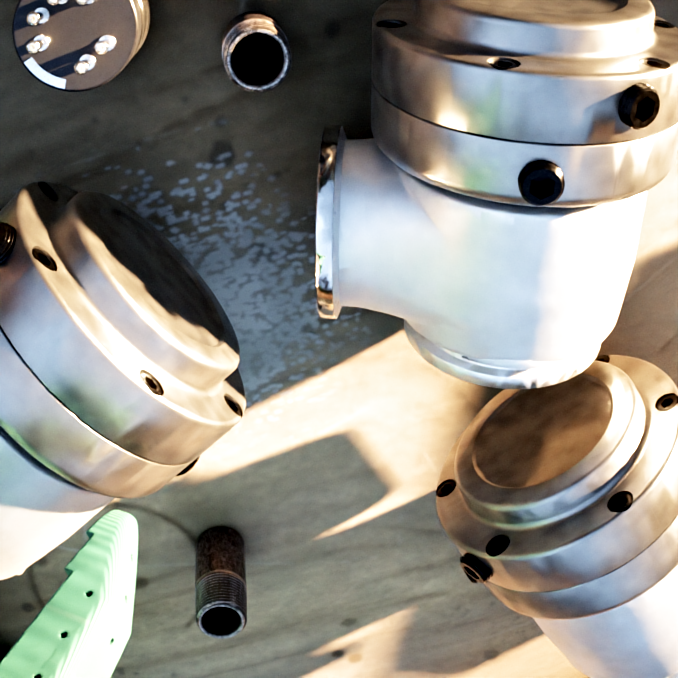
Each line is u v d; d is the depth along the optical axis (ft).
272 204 0.867
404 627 1.119
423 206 0.695
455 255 0.693
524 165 0.608
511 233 0.661
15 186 0.829
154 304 0.655
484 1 0.626
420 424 0.991
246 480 0.997
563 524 0.735
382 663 1.143
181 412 0.631
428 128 0.629
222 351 0.702
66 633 0.515
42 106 0.800
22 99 0.794
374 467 1.008
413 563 1.075
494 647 1.155
